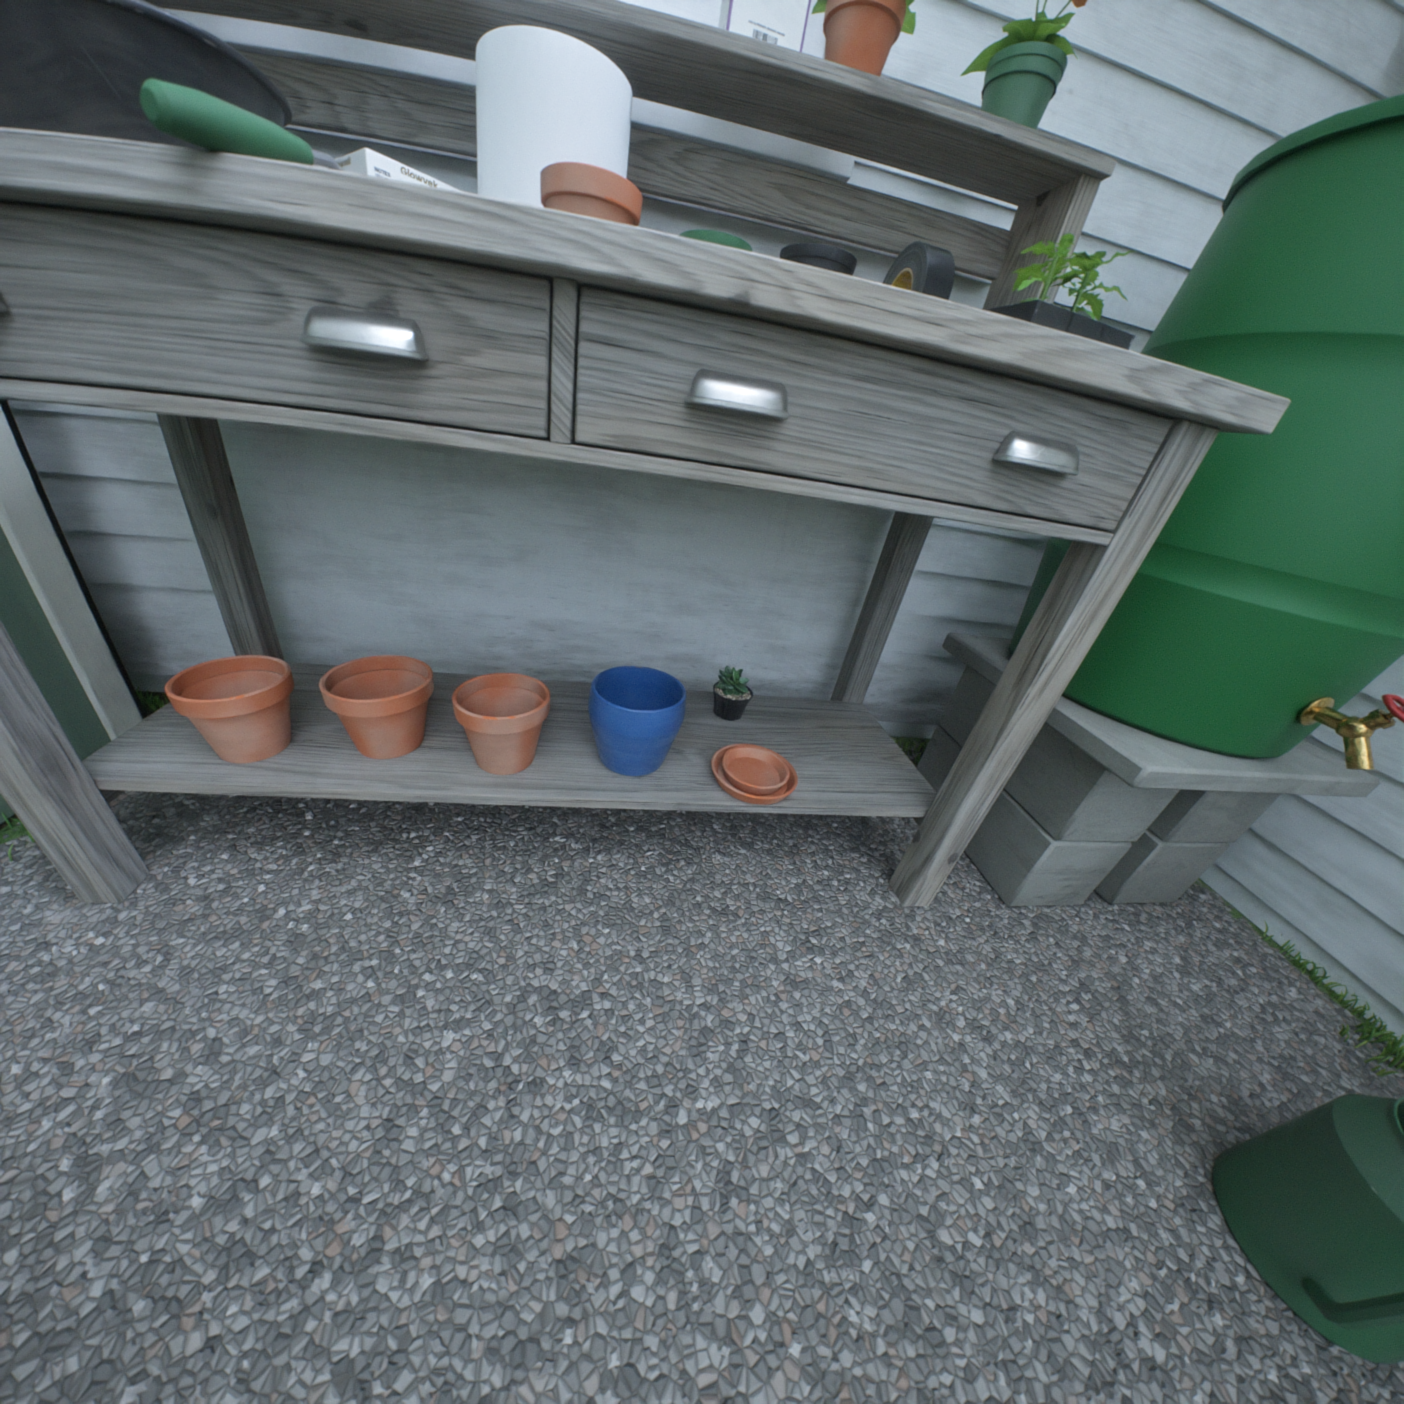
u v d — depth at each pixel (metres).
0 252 0.336
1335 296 0.526
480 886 0.832
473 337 0.408
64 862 0.649
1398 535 0.555
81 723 0.911
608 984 0.720
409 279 0.382
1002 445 0.498
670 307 0.412
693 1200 0.525
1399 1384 0.449
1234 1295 0.504
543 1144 0.548
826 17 0.606
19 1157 0.459
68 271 0.349
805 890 0.929
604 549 1.100
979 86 0.753
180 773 0.690
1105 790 0.805
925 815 0.885
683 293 0.388
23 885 0.700
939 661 1.366
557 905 0.823
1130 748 0.730
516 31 0.503
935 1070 0.679
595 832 0.980
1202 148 0.819
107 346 0.377
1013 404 0.483
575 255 0.362
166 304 0.369
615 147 0.591
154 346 0.382
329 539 1.018
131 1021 0.580
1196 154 0.823
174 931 0.684
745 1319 0.453
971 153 0.685
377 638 1.145
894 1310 0.471
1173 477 0.536
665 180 0.728
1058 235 0.718
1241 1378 0.447
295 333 0.391
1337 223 0.520
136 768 0.685
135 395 0.397
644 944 0.785
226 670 0.745
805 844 1.037
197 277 0.363
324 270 0.372
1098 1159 0.607
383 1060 0.594
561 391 0.436
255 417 0.418
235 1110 0.527
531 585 1.125
